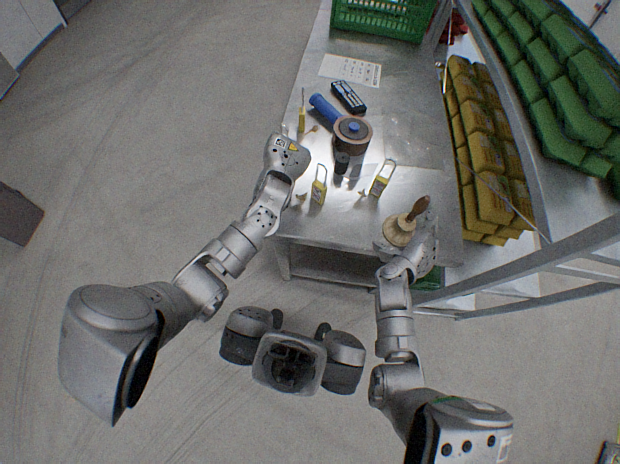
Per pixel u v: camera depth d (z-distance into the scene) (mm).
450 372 1136
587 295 518
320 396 1089
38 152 1519
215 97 1705
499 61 554
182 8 2297
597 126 301
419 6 763
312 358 454
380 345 356
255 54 1911
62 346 130
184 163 1493
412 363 334
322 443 1009
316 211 612
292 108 729
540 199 398
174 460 932
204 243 1321
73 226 1316
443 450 115
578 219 382
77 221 1329
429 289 1098
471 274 750
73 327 128
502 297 1280
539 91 422
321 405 1074
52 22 2129
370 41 897
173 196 1411
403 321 362
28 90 1837
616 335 1187
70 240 1283
